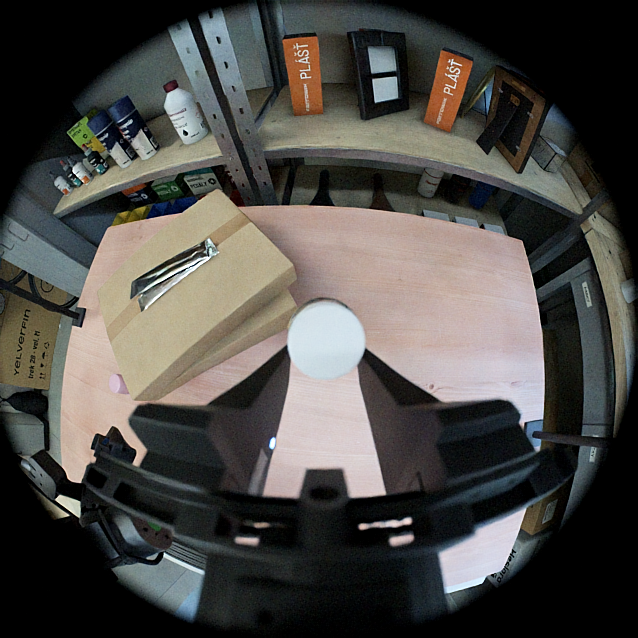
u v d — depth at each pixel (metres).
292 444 0.373
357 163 0.840
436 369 0.387
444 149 0.368
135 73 0.352
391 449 0.075
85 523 0.100
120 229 0.564
